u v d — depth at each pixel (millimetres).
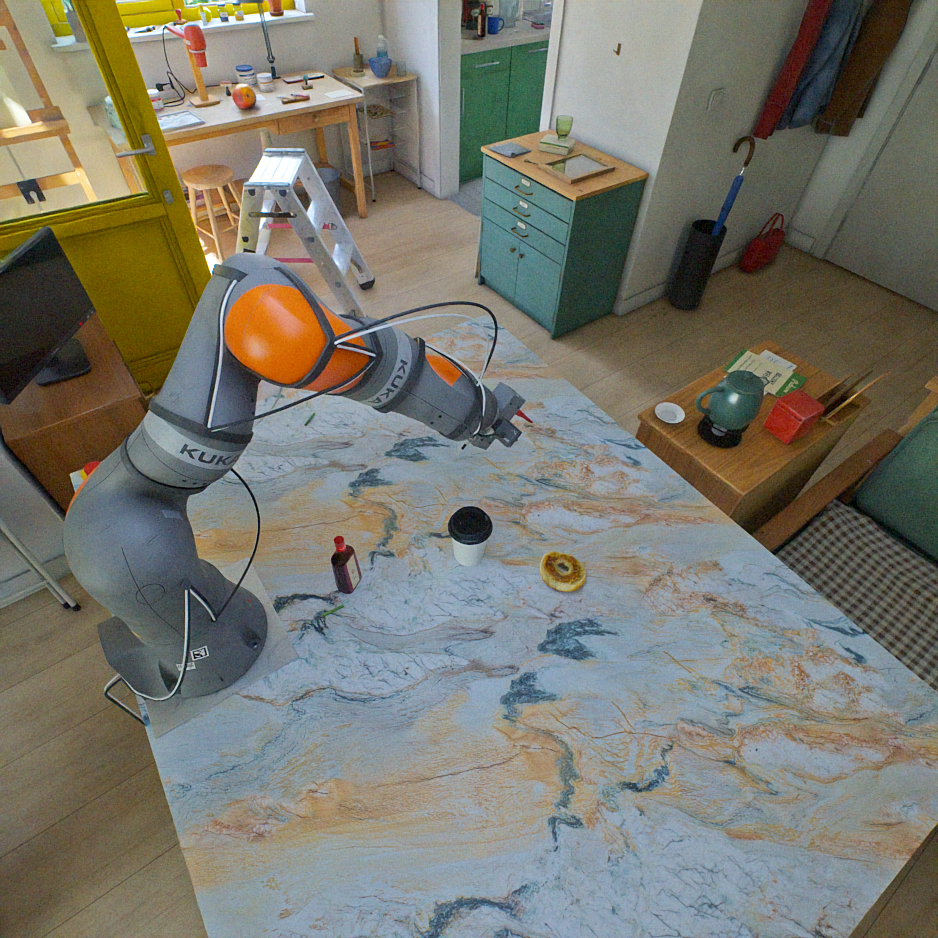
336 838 935
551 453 1509
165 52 3025
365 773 1000
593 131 2813
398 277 3440
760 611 1220
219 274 725
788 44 2603
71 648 1896
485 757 1021
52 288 1835
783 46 2592
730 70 2483
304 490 1410
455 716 1066
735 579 1270
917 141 3048
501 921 869
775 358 1805
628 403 2745
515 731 1051
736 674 1129
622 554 1308
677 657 1150
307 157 2780
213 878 897
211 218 3311
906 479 1659
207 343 755
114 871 1504
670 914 879
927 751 1042
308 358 702
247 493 1400
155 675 1036
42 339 1815
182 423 742
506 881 902
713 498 1545
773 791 994
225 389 769
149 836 1556
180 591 853
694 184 2861
